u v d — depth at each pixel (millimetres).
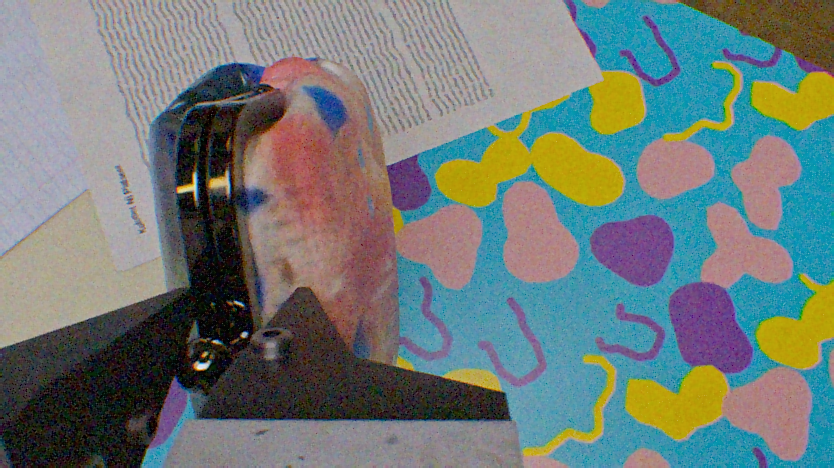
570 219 356
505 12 386
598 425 330
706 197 361
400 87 370
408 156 361
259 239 126
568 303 345
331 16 381
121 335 102
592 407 332
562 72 377
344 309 147
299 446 68
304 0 383
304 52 374
